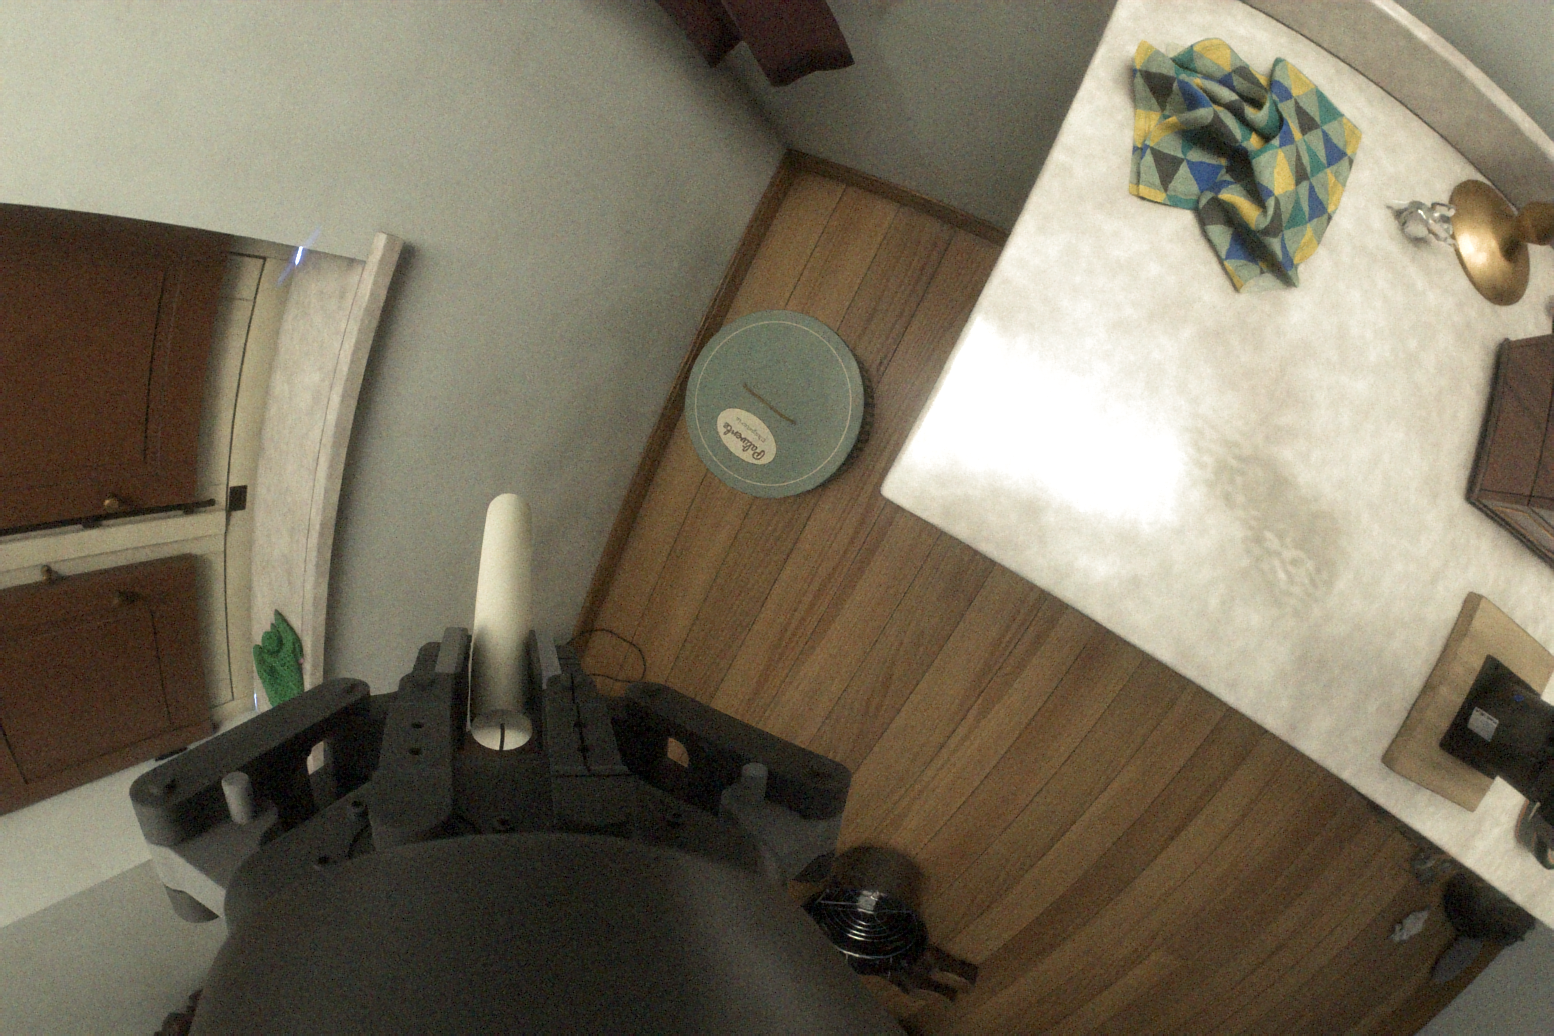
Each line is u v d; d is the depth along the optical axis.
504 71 0.509
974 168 0.832
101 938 0.329
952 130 0.739
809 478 1.145
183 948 0.505
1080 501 0.316
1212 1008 1.063
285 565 0.654
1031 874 1.247
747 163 1.061
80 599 0.403
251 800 0.058
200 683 0.647
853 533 1.307
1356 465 0.244
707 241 1.112
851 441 1.107
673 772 0.126
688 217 1.010
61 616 0.376
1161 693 1.097
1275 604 0.275
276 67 0.290
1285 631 0.273
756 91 0.899
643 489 1.450
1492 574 0.199
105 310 0.335
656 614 1.520
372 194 0.470
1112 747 1.148
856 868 1.279
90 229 0.274
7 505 0.274
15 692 0.305
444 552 0.899
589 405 1.077
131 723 0.517
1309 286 0.241
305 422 0.587
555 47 0.541
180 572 0.564
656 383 1.256
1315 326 0.244
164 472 0.493
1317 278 0.238
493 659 0.144
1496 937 0.477
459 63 0.454
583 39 0.565
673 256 1.044
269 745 0.068
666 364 1.249
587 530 1.323
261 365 0.601
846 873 1.209
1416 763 0.219
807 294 1.269
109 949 0.341
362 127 0.410
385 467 0.696
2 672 0.284
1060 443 0.316
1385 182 0.200
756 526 1.387
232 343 0.541
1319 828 0.944
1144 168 0.263
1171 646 0.303
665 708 0.120
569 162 0.691
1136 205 0.276
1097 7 0.340
